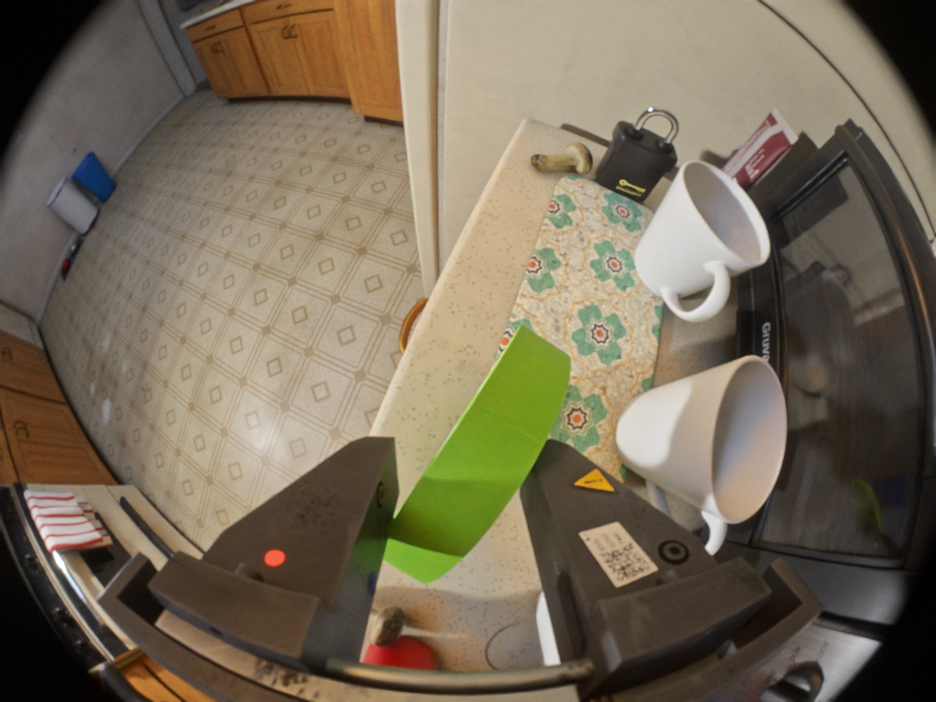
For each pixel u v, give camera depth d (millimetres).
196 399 1016
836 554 59
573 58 237
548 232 254
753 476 135
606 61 224
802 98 125
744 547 127
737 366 122
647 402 182
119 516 562
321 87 1330
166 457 923
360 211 1303
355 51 960
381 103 1249
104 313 1046
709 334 247
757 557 112
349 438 1051
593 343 231
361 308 1182
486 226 255
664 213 190
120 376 977
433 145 441
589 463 93
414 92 345
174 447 943
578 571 52
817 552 73
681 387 156
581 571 52
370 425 1070
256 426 1023
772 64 120
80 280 1072
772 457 129
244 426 1017
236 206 1281
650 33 171
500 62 271
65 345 935
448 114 370
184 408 998
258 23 842
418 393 214
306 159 1384
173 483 897
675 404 149
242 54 1049
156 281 1135
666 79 211
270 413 1043
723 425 173
